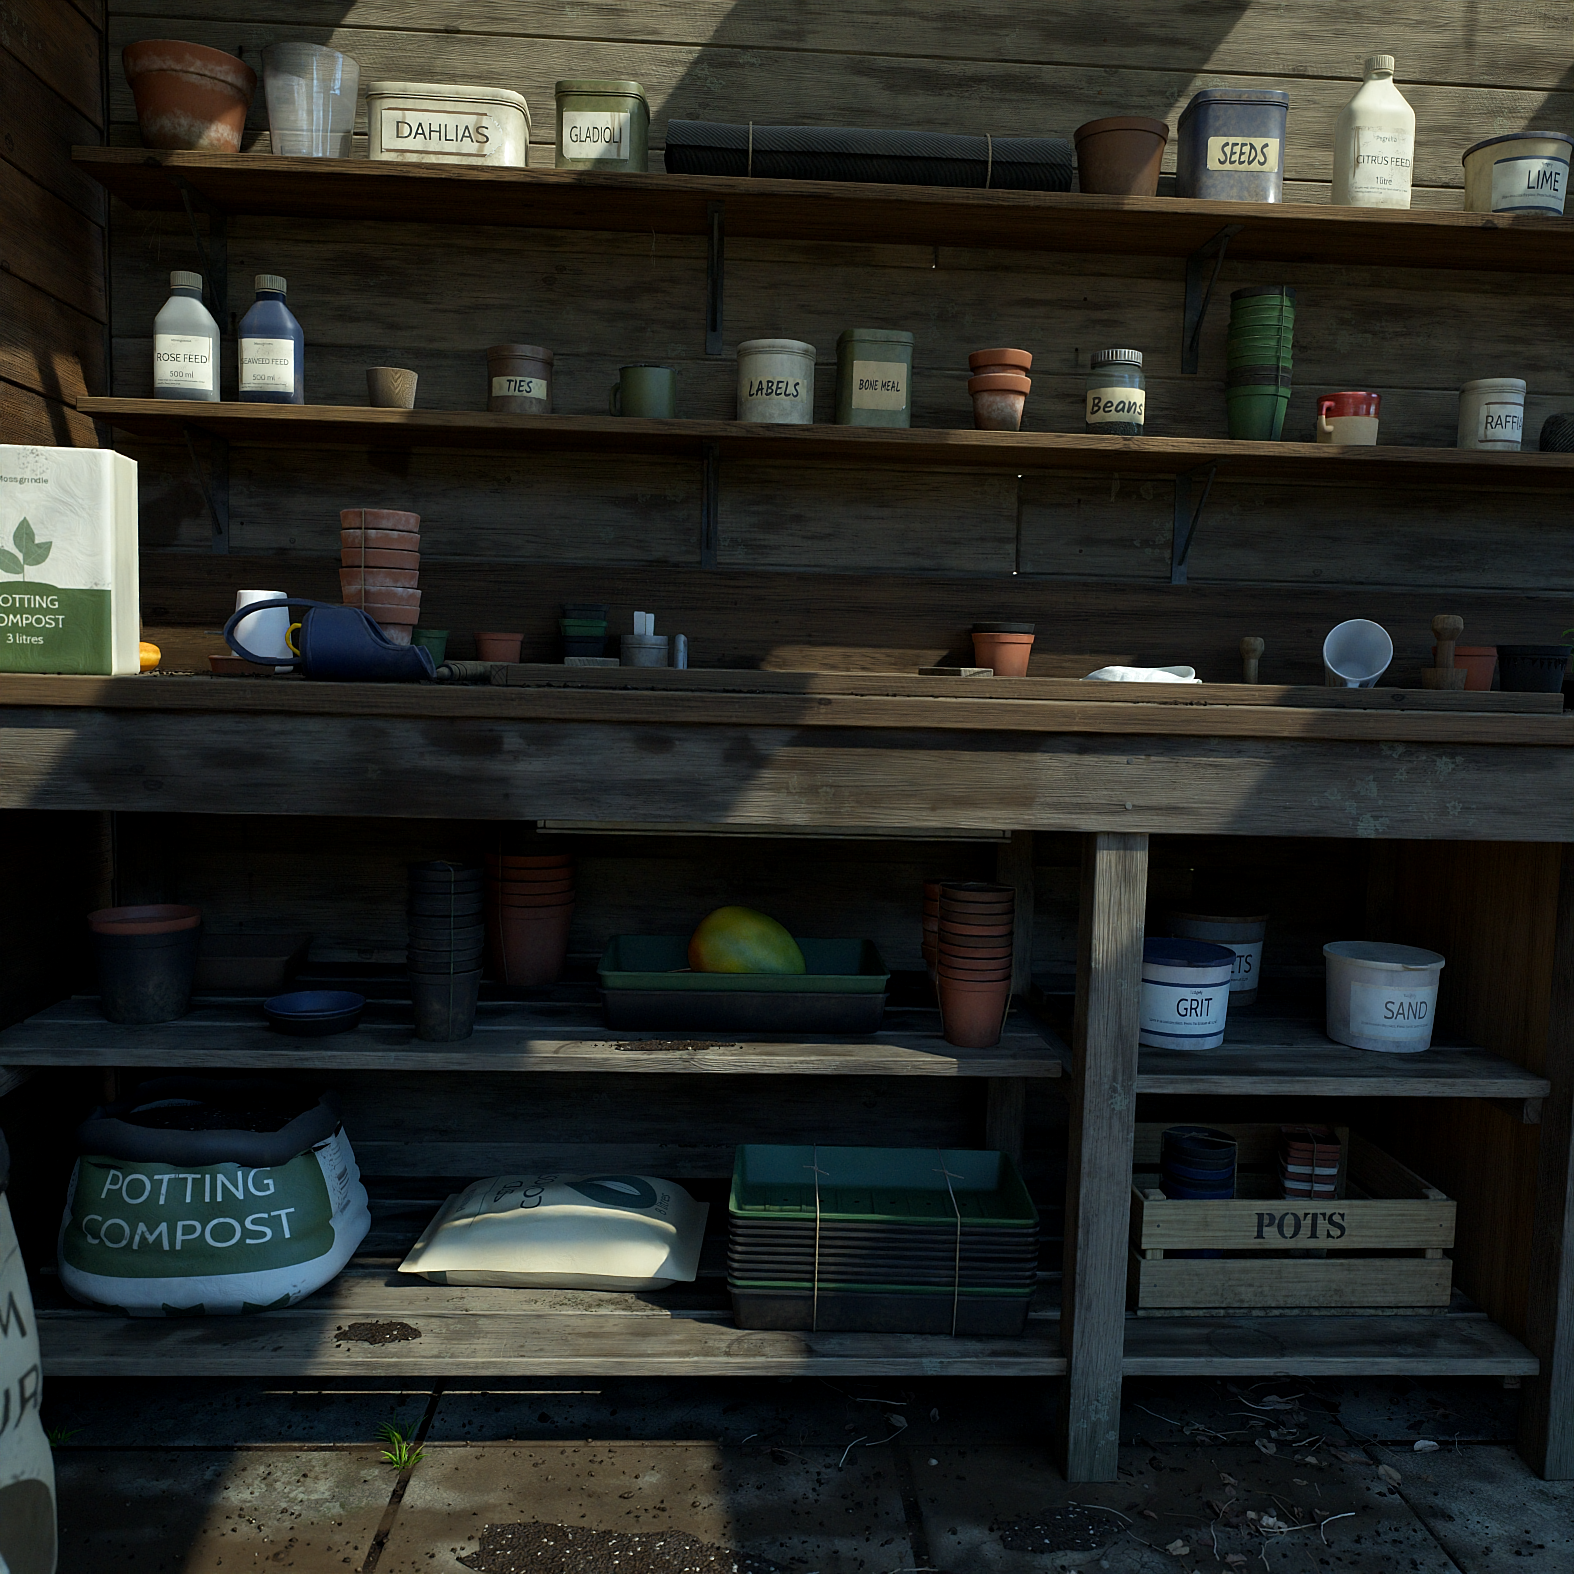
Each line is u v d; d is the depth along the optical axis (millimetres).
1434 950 1983
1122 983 1551
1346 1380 1855
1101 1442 1597
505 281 2039
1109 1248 1577
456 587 2040
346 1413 1705
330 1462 1602
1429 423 2130
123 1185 1625
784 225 1983
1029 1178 2201
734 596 2063
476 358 2046
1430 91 2088
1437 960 1747
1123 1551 1479
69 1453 1604
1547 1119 1641
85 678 1434
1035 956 2170
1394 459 1930
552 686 1520
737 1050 1664
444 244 2032
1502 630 2130
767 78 2035
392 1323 1639
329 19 1995
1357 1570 1460
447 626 2045
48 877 1900
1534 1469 1650
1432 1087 1623
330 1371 1561
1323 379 2115
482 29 2007
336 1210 1718
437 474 2058
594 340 2053
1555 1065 1628
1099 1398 1592
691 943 1755
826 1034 1748
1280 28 2067
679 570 2056
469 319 2041
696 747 1489
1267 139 1916
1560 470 1971
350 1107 2132
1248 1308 1727
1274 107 1914
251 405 1842
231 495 2045
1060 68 2056
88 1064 1597
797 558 2097
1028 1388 1806
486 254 2034
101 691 1435
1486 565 2154
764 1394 1777
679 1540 1470
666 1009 1727
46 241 1856
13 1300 1107
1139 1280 1707
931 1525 1514
